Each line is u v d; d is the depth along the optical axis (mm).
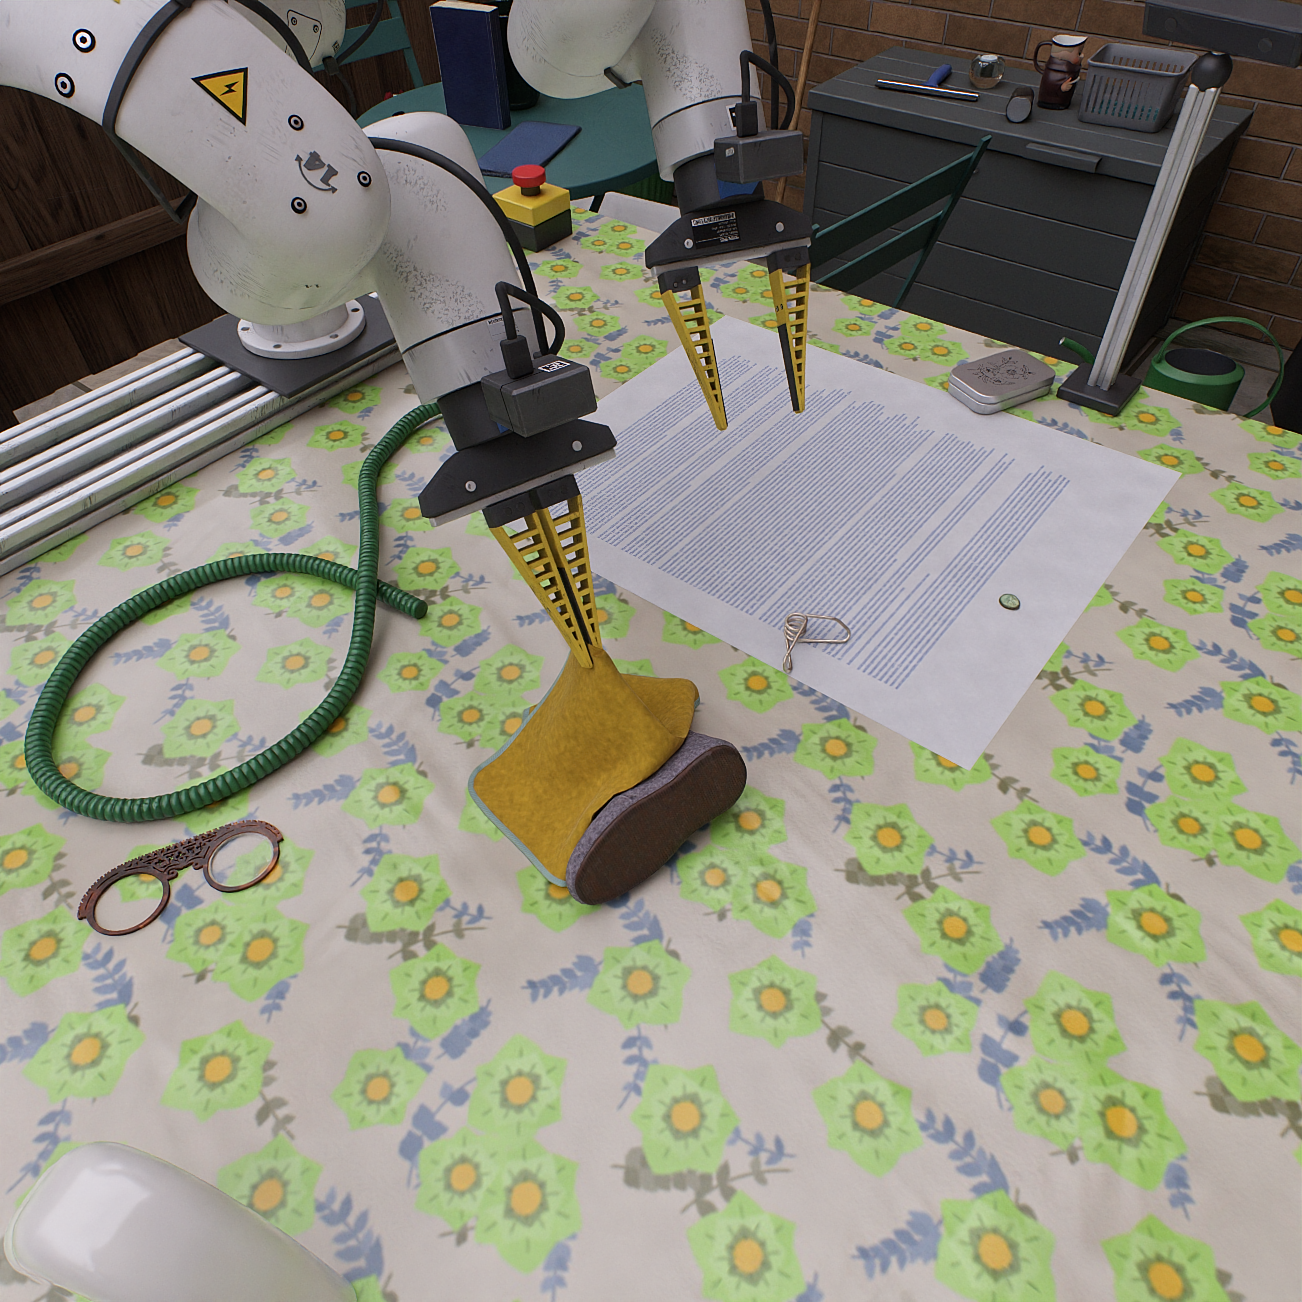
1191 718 695
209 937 593
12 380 2332
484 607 787
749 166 591
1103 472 893
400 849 632
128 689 733
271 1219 488
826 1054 537
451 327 510
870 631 759
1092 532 835
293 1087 531
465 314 509
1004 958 574
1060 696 711
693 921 593
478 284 510
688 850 628
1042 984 563
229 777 656
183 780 674
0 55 390
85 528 860
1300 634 749
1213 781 657
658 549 832
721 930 589
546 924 594
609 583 804
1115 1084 524
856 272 1423
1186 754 673
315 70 2197
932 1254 472
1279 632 751
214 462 931
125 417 930
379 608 788
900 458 914
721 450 929
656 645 754
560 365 486
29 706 723
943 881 609
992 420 954
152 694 729
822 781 663
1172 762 669
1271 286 2504
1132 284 898
